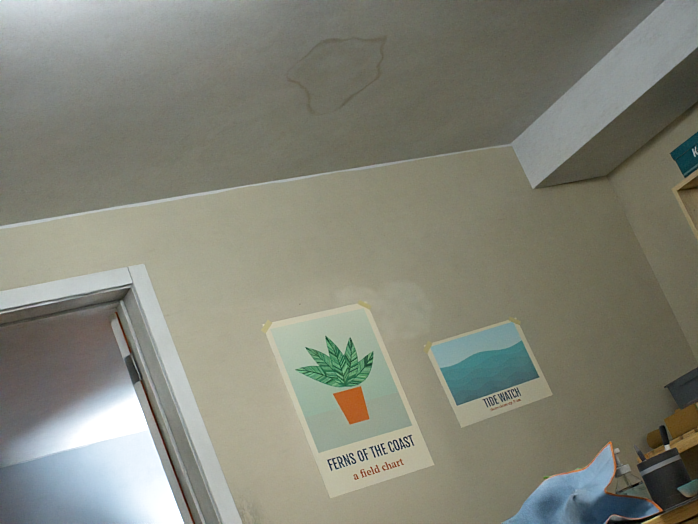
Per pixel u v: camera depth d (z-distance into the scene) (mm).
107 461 6587
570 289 4593
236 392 3778
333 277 4128
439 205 4477
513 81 4198
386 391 4027
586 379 4439
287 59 3402
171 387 3677
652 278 4819
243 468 3679
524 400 4268
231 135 3717
